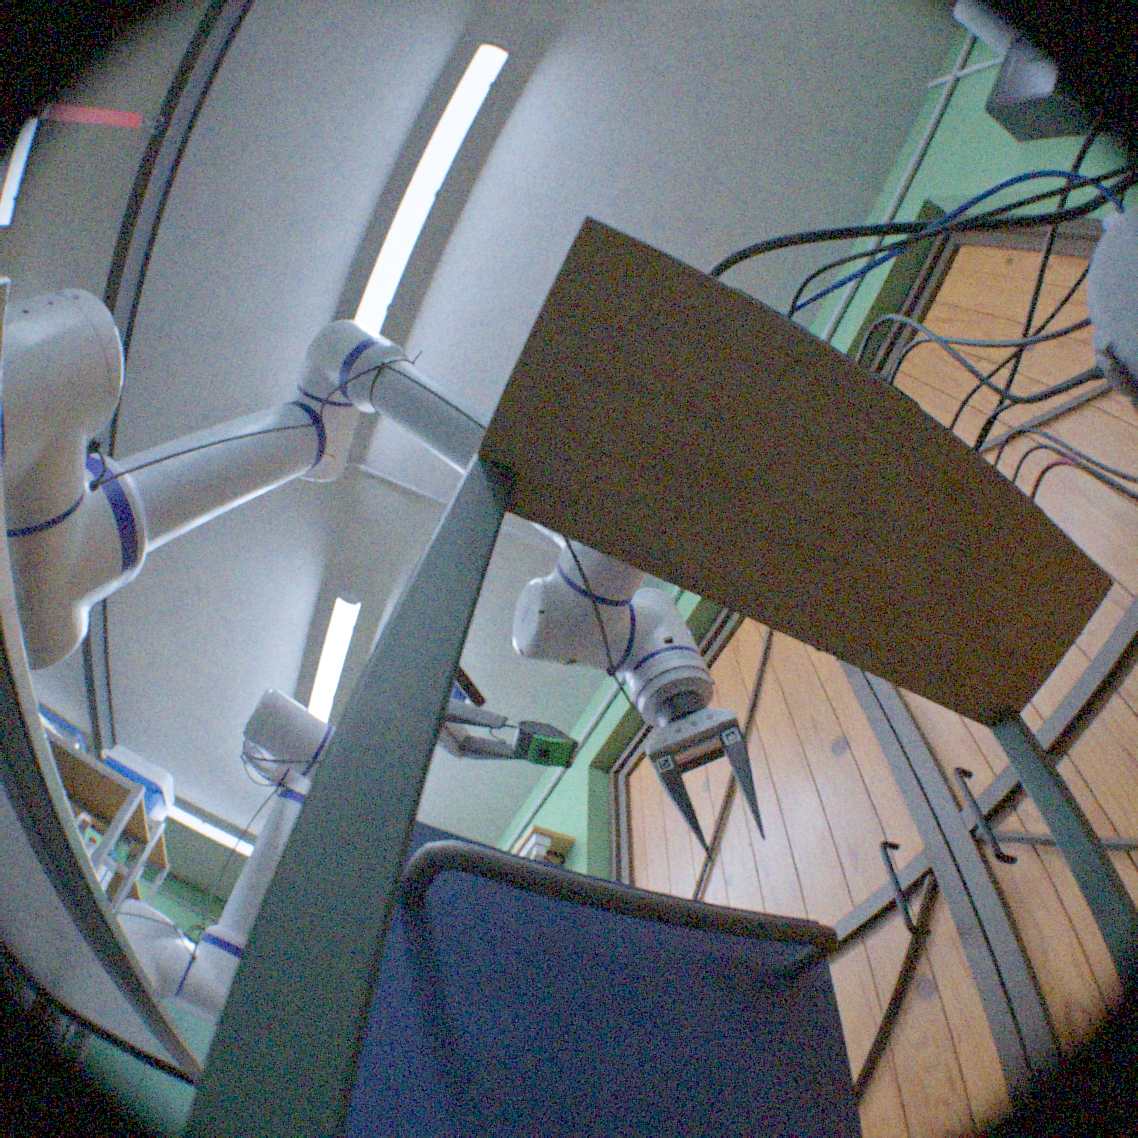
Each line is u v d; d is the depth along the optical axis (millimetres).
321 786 146
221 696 2656
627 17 1360
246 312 1840
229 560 2303
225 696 2653
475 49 1426
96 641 2463
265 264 1763
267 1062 80
